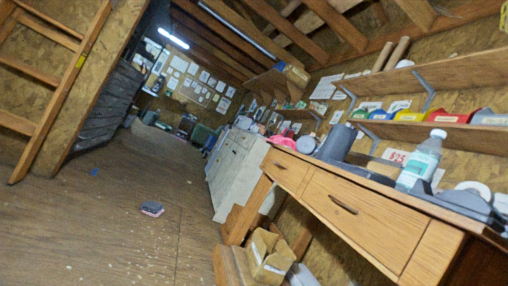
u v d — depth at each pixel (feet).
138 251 3.657
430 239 1.376
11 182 3.589
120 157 7.305
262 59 11.838
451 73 3.574
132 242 3.786
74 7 3.936
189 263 4.022
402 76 4.283
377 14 6.655
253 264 3.607
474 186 1.337
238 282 3.373
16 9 3.572
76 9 3.949
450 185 3.285
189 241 4.695
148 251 3.776
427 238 1.392
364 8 7.033
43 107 4.042
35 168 4.161
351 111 6.119
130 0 4.172
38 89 3.976
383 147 4.637
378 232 1.678
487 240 1.197
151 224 4.577
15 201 3.341
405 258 1.444
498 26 3.766
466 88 3.720
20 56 3.824
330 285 4.202
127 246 3.637
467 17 4.225
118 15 4.154
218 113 20.785
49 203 3.662
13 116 3.705
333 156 2.920
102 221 3.904
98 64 4.188
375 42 6.466
